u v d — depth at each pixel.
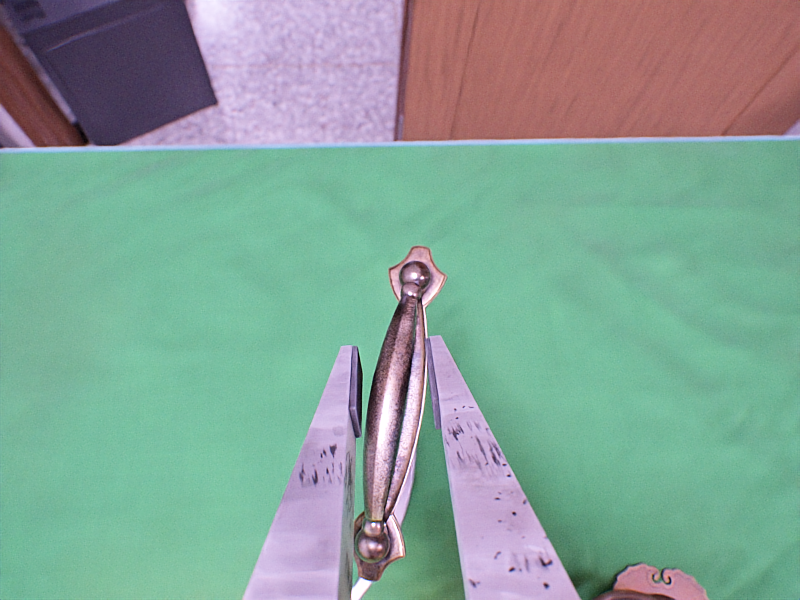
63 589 0.326
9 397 0.370
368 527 0.181
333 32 1.808
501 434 0.378
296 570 0.119
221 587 0.331
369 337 0.401
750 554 0.355
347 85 1.717
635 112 1.195
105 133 1.503
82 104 1.396
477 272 0.428
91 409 0.370
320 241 0.432
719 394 0.398
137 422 0.368
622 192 0.467
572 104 1.186
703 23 0.989
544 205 0.457
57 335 0.389
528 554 0.117
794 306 0.431
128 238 0.424
